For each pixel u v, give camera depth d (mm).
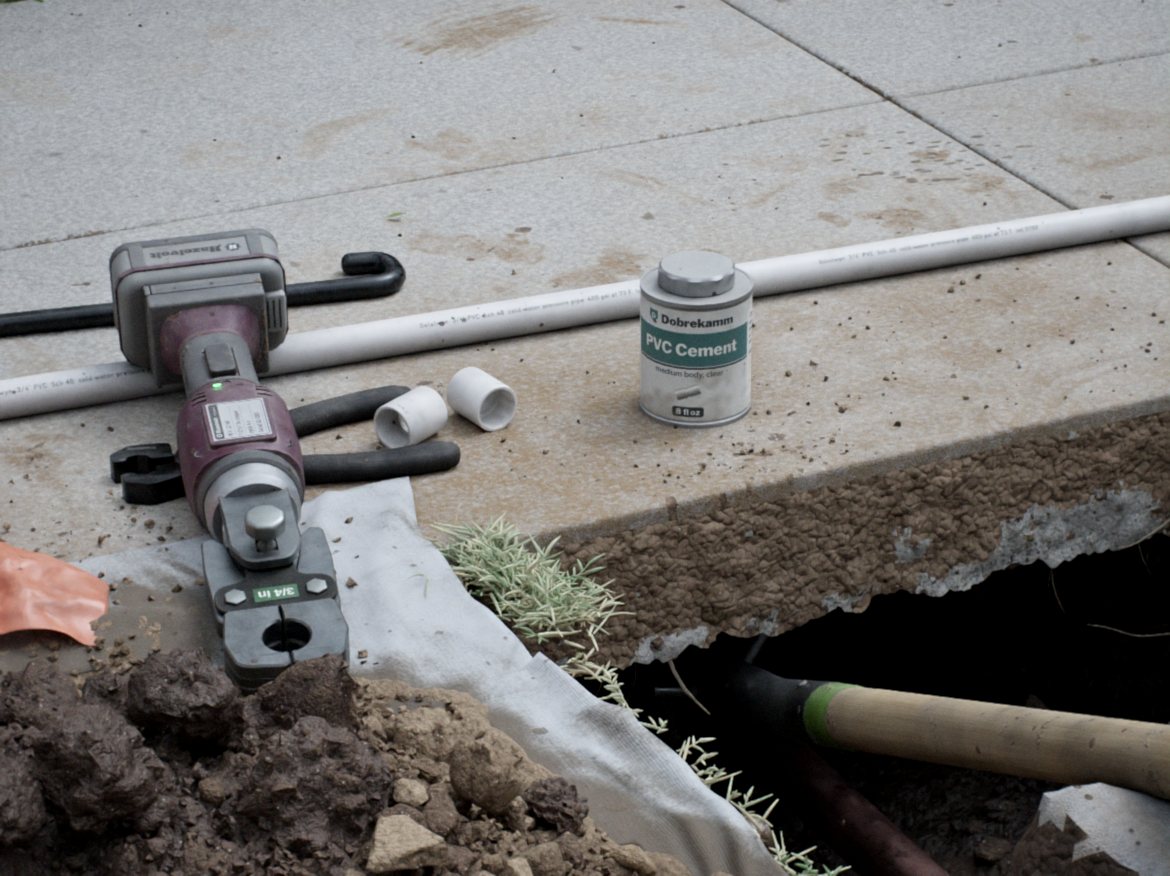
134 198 2425
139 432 2036
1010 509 2059
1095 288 2249
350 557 1867
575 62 2722
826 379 2103
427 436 2014
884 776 2236
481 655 1783
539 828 1603
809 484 1982
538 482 1965
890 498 2009
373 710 1724
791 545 1992
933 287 2252
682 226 2364
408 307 2224
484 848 1495
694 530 1952
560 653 1945
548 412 2060
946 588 2061
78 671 1759
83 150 2525
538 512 1927
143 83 2677
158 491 1936
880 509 2011
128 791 1427
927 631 2411
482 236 2348
